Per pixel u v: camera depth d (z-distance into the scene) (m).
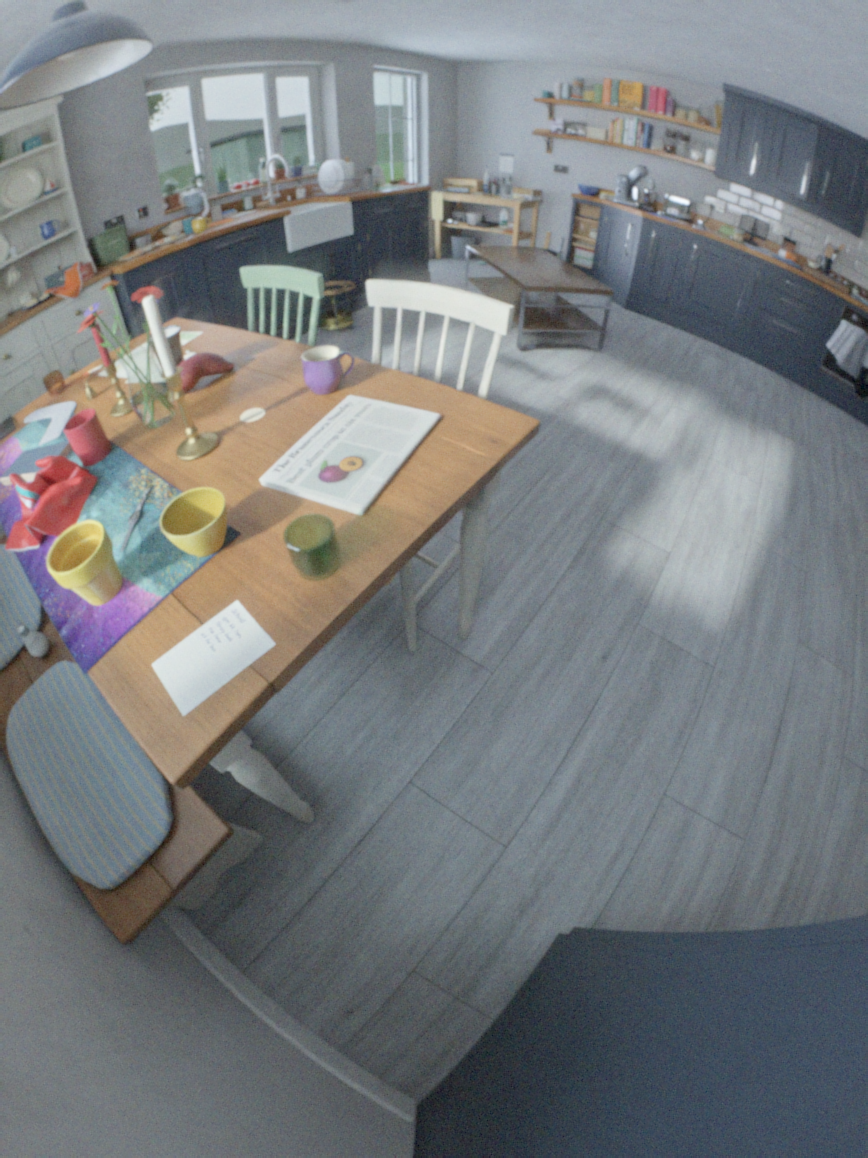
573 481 1.903
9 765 0.770
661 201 2.886
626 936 0.590
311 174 2.746
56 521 0.693
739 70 1.173
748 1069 0.167
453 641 1.442
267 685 0.535
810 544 1.707
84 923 0.547
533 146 3.110
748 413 2.388
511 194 3.556
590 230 3.480
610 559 1.640
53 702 0.784
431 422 0.835
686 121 2.063
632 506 1.815
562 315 2.746
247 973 0.853
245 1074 0.461
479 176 3.647
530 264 2.688
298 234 2.380
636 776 1.165
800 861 0.945
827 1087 0.089
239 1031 0.595
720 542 1.700
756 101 1.503
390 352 2.667
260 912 0.956
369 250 2.926
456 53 2.272
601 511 1.793
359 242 2.809
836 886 0.867
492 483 0.953
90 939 0.519
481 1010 0.813
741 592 1.544
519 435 0.830
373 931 0.942
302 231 2.386
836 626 1.436
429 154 3.315
